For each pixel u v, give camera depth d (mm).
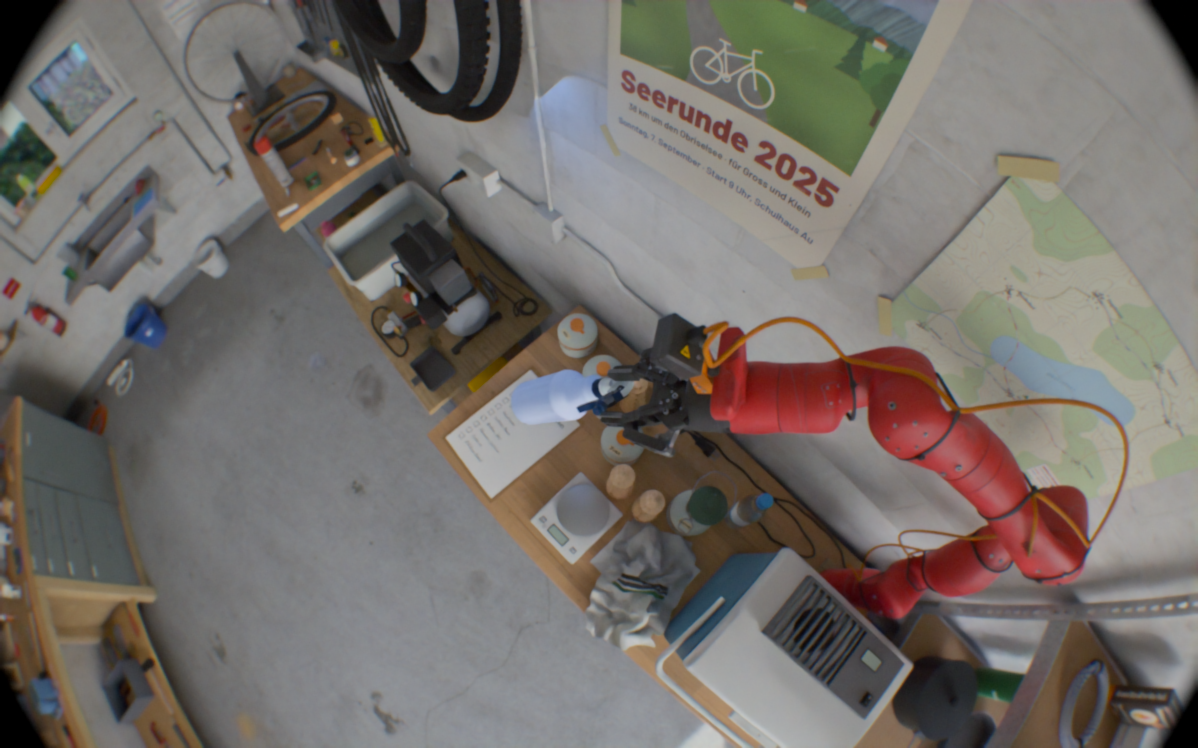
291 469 1796
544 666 1507
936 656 714
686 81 469
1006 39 177
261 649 1429
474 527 1729
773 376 382
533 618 1586
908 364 317
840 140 379
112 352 1949
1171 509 213
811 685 575
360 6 688
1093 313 245
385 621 1548
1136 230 170
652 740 1378
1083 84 147
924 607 792
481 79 622
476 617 1579
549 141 803
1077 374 291
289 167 1421
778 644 590
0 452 802
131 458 1751
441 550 1685
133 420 1854
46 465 1064
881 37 262
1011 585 543
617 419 495
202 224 2136
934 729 580
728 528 1001
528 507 1019
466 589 1624
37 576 715
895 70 276
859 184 399
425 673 1469
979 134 256
